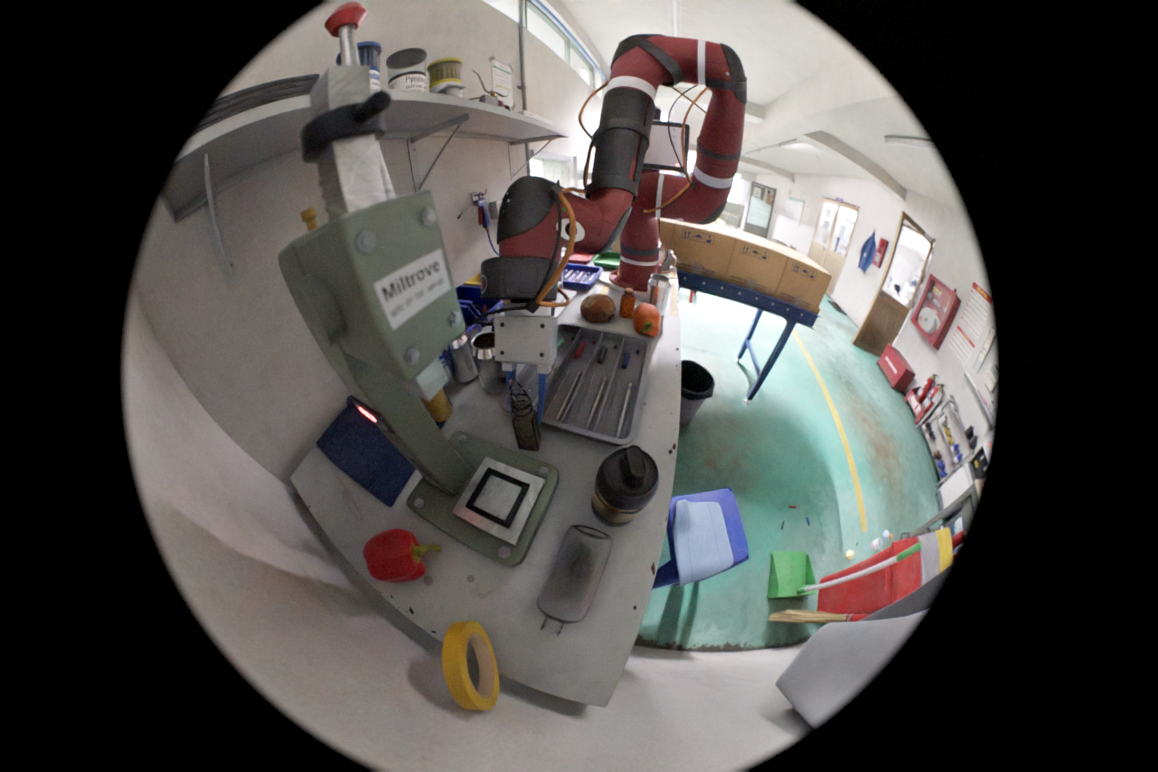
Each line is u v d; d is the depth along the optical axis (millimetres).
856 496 717
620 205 329
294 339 330
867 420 1072
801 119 716
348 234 60
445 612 206
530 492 315
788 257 799
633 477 211
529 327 317
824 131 907
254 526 115
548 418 437
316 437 406
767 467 1038
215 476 92
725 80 161
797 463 1009
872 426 1017
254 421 250
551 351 325
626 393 468
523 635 193
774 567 630
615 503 225
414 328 104
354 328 100
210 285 120
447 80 279
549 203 265
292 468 337
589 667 158
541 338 318
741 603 582
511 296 289
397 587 220
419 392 145
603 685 137
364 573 223
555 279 261
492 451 374
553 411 448
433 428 270
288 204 221
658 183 509
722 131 269
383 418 185
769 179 5143
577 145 1328
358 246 65
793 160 2607
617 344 588
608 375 512
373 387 182
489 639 185
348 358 143
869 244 1620
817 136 1032
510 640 187
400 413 218
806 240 3720
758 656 303
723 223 2878
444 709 68
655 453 378
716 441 1208
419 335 108
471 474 344
